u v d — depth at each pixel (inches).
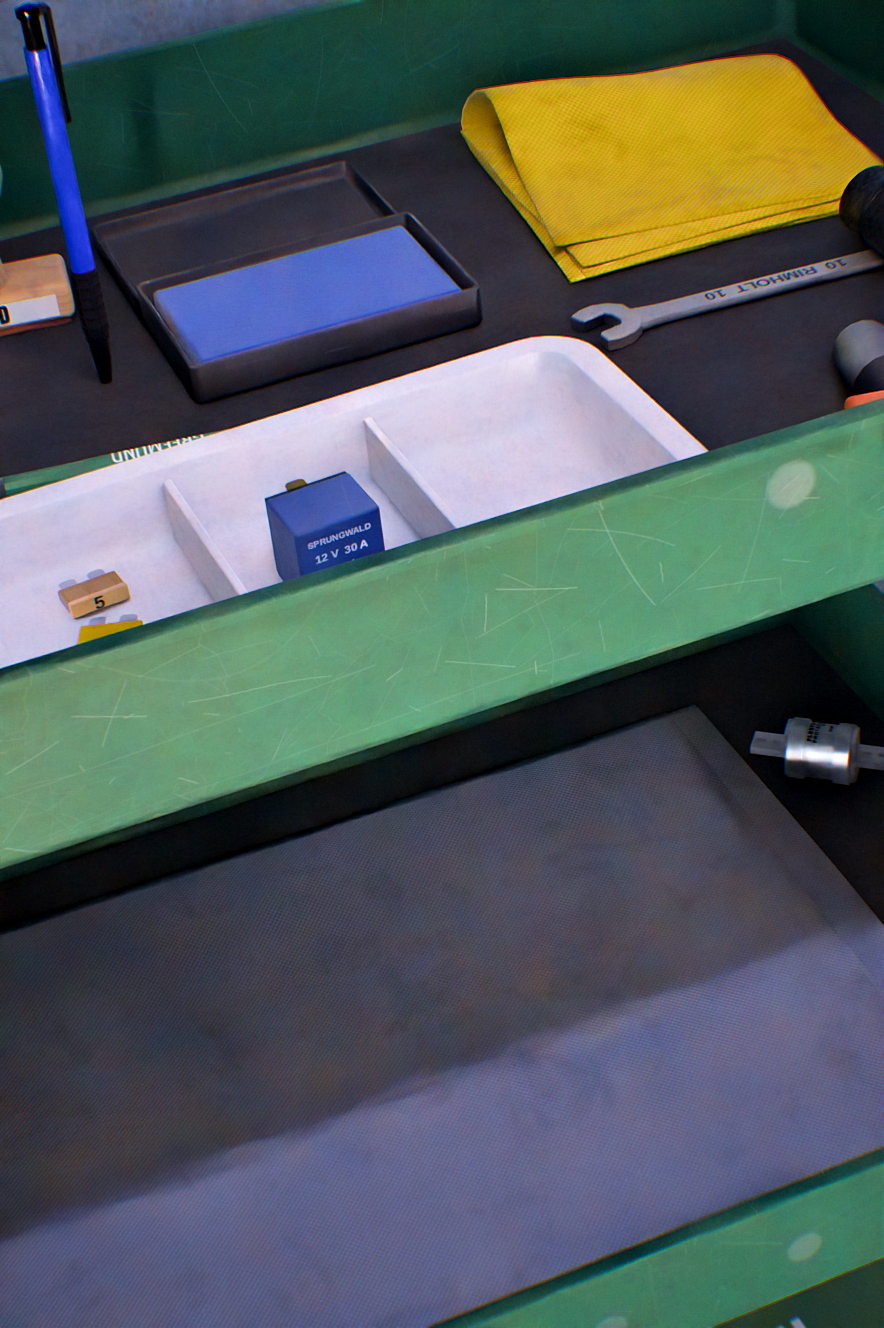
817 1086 37.25
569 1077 37.90
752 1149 36.35
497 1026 39.02
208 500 28.93
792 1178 35.84
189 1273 35.44
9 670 23.30
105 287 35.03
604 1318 32.93
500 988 39.73
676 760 44.16
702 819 42.67
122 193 37.28
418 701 25.53
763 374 31.09
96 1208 36.66
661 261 33.95
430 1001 39.65
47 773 24.16
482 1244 35.38
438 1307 34.55
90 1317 34.94
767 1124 36.72
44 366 33.23
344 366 32.38
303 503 27.30
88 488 28.19
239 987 40.38
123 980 40.82
